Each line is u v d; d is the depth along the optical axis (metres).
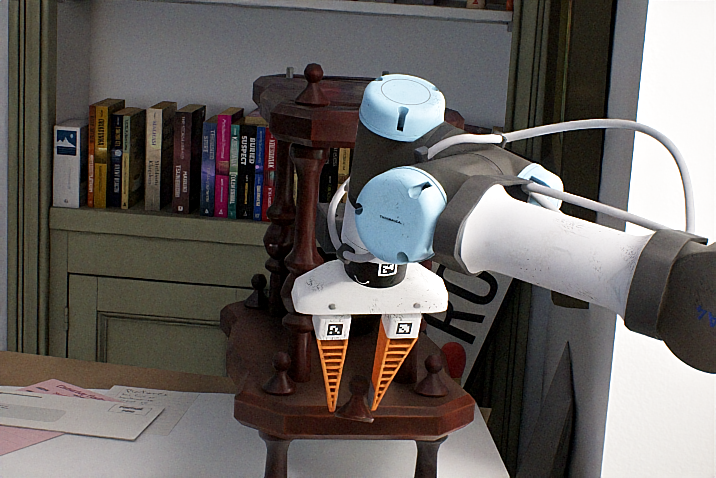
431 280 1.180
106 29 3.214
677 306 0.854
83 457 1.491
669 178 1.337
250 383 1.406
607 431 1.394
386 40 3.152
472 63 3.142
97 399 1.666
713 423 1.381
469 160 0.999
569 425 1.803
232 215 2.991
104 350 3.073
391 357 1.213
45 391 1.683
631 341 1.373
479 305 2.879
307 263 1.384
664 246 0.870
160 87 3.229
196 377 1.776
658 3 1.304
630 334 1.372
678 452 1.391
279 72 3.192
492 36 3.125
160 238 3.001
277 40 3.178
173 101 3.232
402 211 0.927
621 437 1.394
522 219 0.917
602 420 1.440
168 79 3.223
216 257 2.996
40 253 3.012
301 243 1.388
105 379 1.748
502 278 2.867
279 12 3.164
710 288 0.841
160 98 3.234
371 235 0.942
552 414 1.864
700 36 1.307
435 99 1.064
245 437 1.576
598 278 0.888
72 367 1.786
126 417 1.607
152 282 3.023
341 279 1.150
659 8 1.305
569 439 1.824
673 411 1.383
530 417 2.984
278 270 1.626
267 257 2.984
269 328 1.599
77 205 3.007
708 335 0.844
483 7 2.852
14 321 3.039
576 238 0.899
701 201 1.338
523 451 3.001
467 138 1.031
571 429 1.827
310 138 1.328
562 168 1.736
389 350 1.207
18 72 2.930
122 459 1.491
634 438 1.393
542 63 2.806
